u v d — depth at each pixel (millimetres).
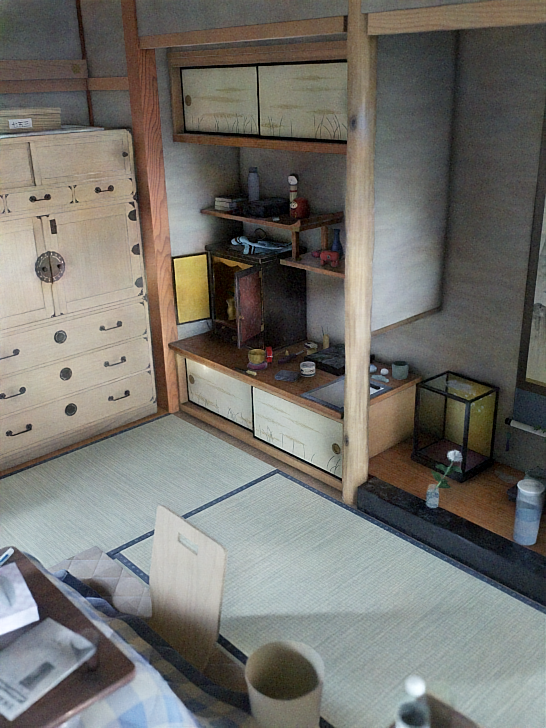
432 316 3404
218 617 2282
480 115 2948
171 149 3780
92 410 3914
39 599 2094
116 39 3630
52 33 3740
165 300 4004
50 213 3465
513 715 2185
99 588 2770
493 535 2826
